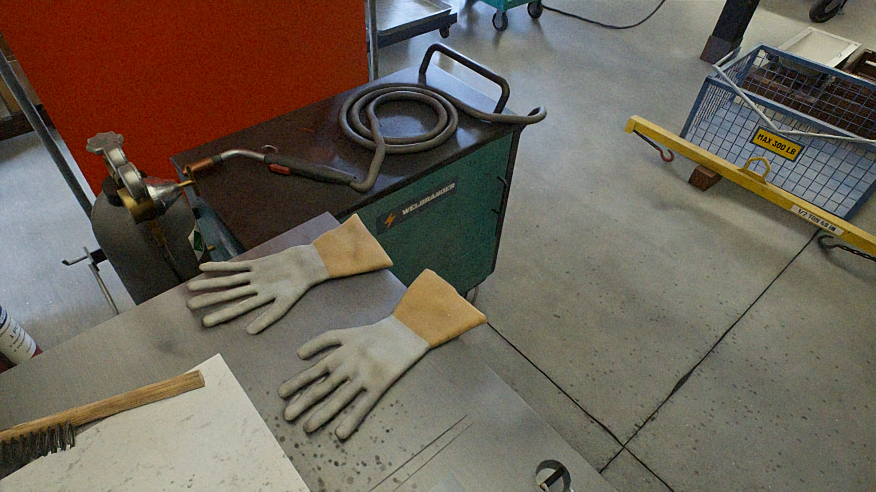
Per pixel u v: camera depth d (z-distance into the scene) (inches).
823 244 85.24
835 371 69.19
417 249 54.13
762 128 89.74
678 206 91.63
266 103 63.91
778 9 157.40
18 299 72.58
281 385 25.90
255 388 26.33
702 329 73.21
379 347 27.64
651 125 99.64
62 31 46.01
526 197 91.85
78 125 51.24
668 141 97.38
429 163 47.49
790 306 76.70
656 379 67.39
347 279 31.55
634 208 90.82
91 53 48.46
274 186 44.45
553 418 63.14
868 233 80.40
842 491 58.30
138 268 38.84
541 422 25.61
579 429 62.28
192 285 29.64
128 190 31.69
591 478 23.81
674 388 66.96
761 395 66.32
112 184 36.87
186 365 27.10
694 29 144.85
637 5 155.54
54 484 22.73
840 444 62.13
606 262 81.57
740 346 71.44
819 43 121.77
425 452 24.37
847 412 65.09
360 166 46.81
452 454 24.35
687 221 88.96
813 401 65.98
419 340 28.31
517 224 86.90
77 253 78.92
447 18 129.37
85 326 69.89
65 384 26.11
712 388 66.76
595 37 138.89
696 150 94.35
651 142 101.24
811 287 79.45
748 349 71.14
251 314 29.50
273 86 63.20
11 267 76.54
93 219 37.31
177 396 25.80
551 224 87.20
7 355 59.59
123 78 51.51
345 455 24.14
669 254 83.29
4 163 93.23
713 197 93.72
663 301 76.49
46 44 45.77
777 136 88.55
